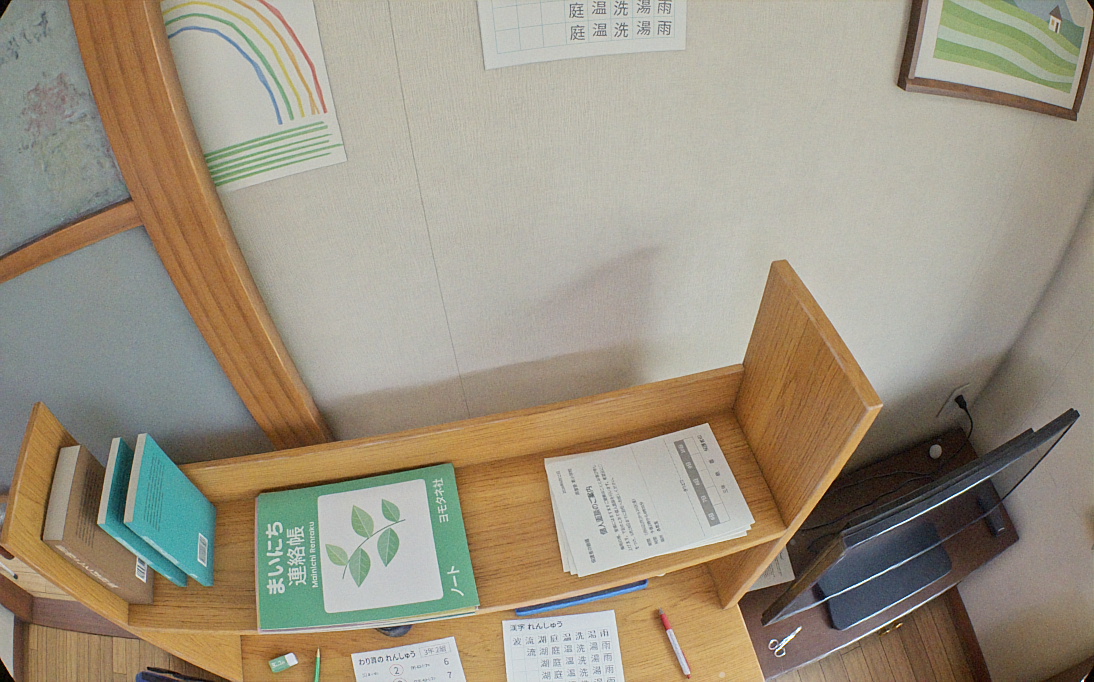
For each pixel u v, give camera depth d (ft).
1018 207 2.412
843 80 1.706
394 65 1.421
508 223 1.906
